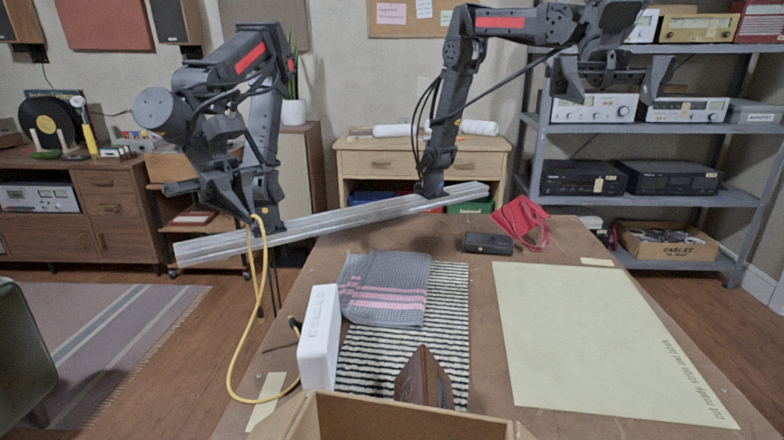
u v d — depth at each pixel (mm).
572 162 2322
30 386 1329
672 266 2253
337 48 2303
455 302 682
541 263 815
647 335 609
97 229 2234
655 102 1986
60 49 2363
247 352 1808
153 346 1845
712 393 509
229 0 2186
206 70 628
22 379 1302
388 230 960
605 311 664
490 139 2104
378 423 347
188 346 1845
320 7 2224
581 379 528
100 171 2098
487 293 715
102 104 2479
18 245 2292
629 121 1991
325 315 538
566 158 2507
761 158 2211
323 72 2357
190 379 1663
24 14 2203
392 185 2590
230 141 2295
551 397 501
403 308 649
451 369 540
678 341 601
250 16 2213
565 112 1979
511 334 610
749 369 1724
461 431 331
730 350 1831
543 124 1968
